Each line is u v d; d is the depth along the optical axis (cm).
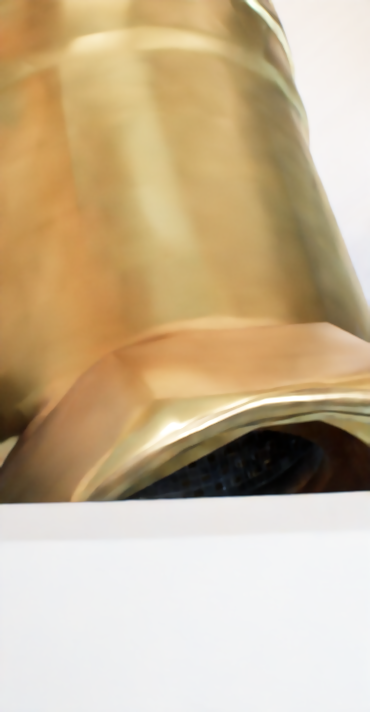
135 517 5.3
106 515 5.4
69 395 9.6
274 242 10.9
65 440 8.9
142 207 10.7
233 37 12.3
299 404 8.1
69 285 10.5
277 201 11.2
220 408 8.0
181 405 8.0
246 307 10.3
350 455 11.5
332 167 17.9
